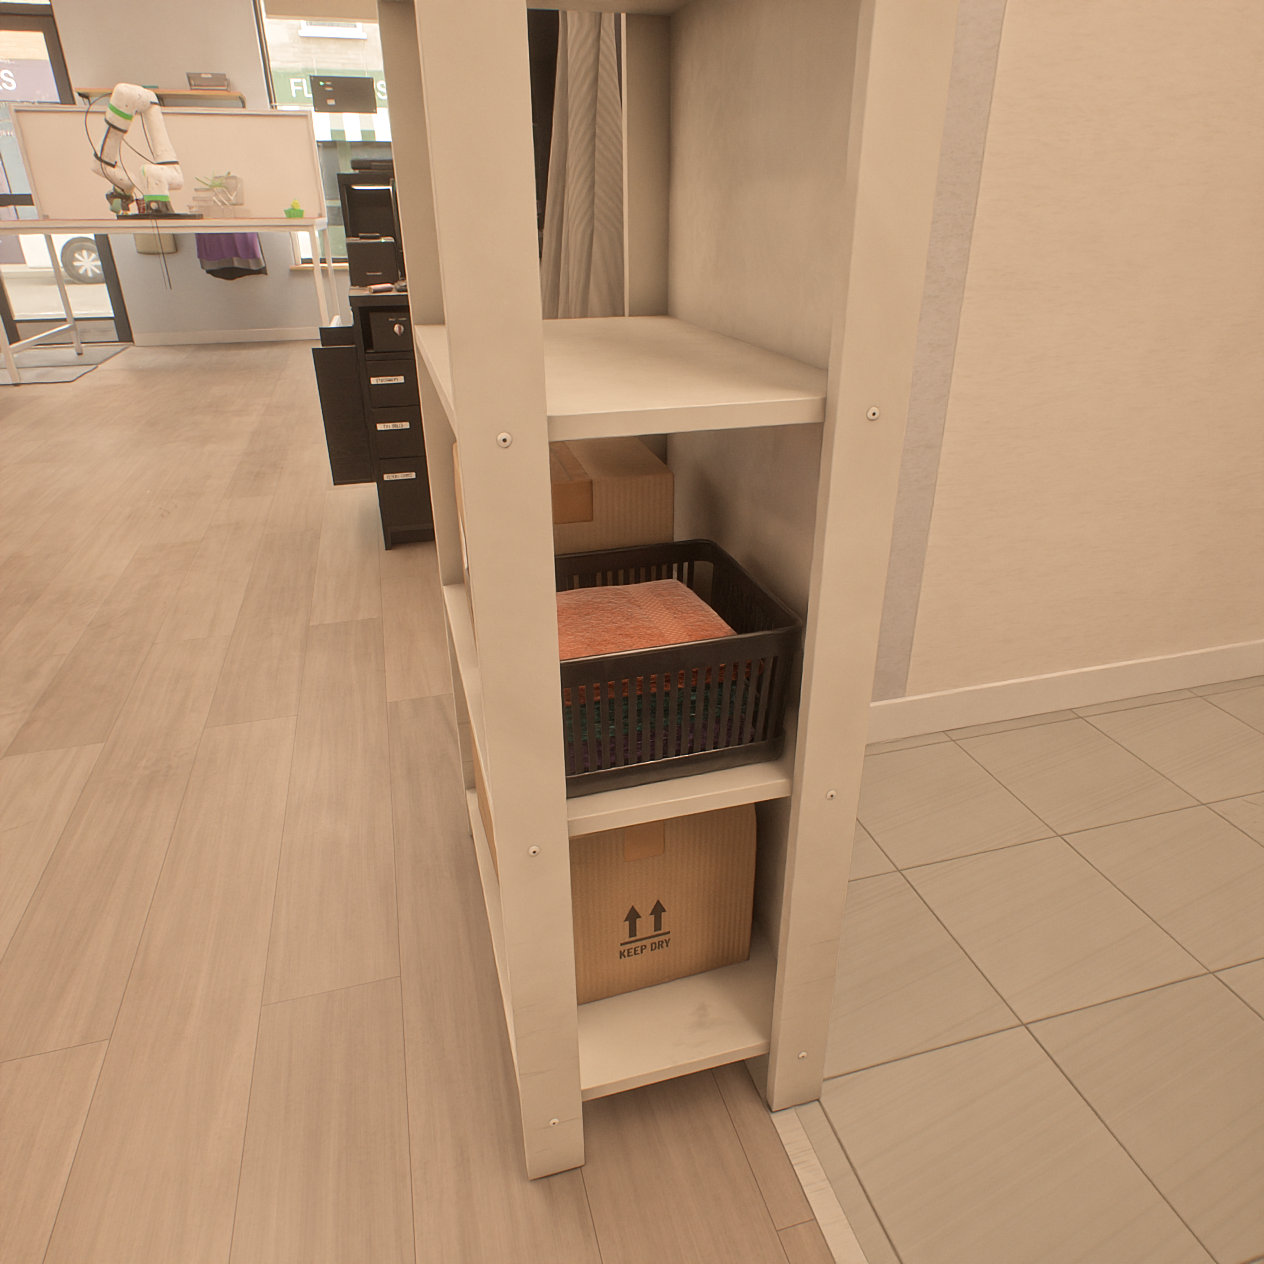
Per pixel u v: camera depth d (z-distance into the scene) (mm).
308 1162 970
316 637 2156
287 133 6124
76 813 1532
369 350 2490
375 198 2855
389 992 1179
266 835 1476
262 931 1280
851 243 617
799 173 791
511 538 636
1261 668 1949
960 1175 953
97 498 3202
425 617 2259
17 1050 1101
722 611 992
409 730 1771
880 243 621
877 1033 1118
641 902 999
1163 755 1678
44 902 1336
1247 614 1880
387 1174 957
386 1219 915
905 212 617
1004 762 1660
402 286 2452
